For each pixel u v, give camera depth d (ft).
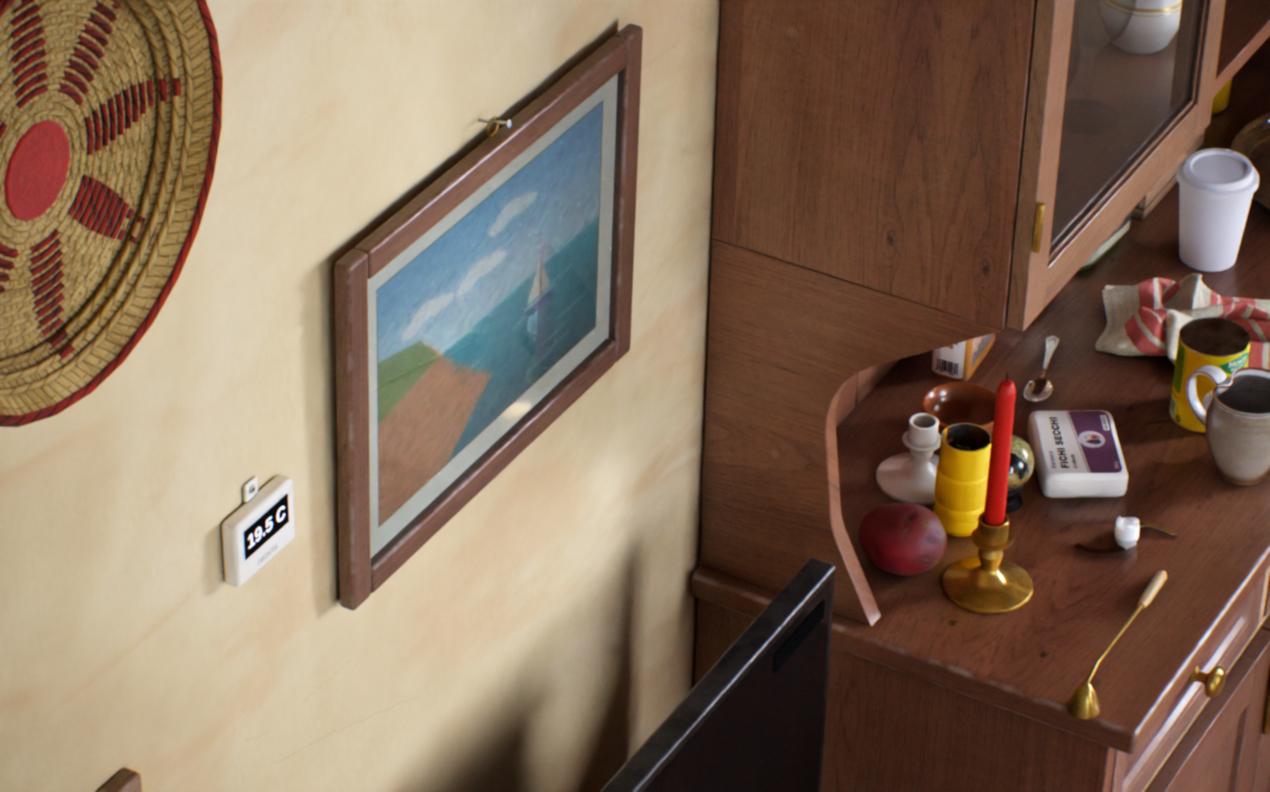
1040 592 12.018
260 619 9.545
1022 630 11.847
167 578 9.053
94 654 8.852
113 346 8.303
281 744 9.863
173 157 8.353
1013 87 10.527
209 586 9.252
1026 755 11.781
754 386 11.584
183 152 8.363
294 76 8.866
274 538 9.369
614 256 10.683
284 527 9.398
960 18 10.500
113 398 8.576
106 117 8.123
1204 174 13.516
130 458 8.725
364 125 9.244
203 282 8.779
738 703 10.951
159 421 8.792
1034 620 11.893
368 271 9.330
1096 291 13.554
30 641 8.575
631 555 11.604
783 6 10.793
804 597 11.210
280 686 9.757
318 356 9.394
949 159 10.766
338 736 10.153
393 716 10.424
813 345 11.379
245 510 9.238
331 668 9.990
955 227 10.878
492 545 10.666
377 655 10.216
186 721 9.358
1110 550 12.178
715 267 11.421
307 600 9.745
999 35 10.462
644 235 10.955
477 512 10.509
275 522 9.343
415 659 10.439
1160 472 12.603
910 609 11.923
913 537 11.935
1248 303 13.499
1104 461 12.476
